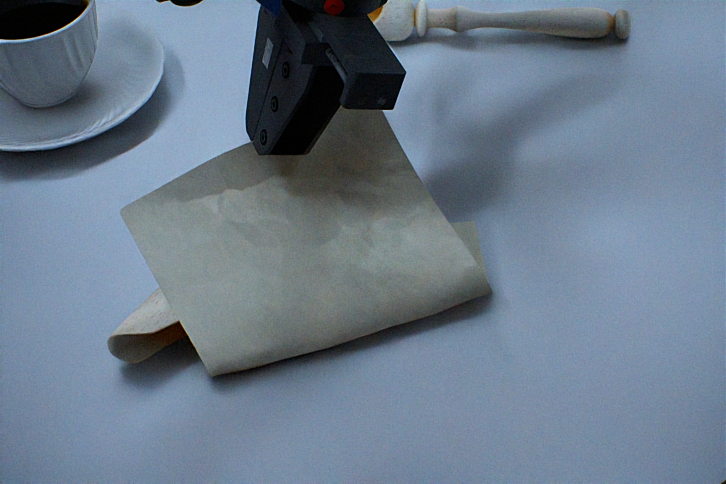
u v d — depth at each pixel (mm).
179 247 763
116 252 823
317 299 757
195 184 766
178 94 920
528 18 936
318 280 761
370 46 676
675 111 892
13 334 781
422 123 892
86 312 791
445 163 866
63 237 833
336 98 722
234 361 743
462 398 740
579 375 748
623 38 940
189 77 932
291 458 717
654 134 878
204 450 722
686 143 871
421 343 767
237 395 746
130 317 747
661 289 788
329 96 728
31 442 729
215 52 950
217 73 934
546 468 707
